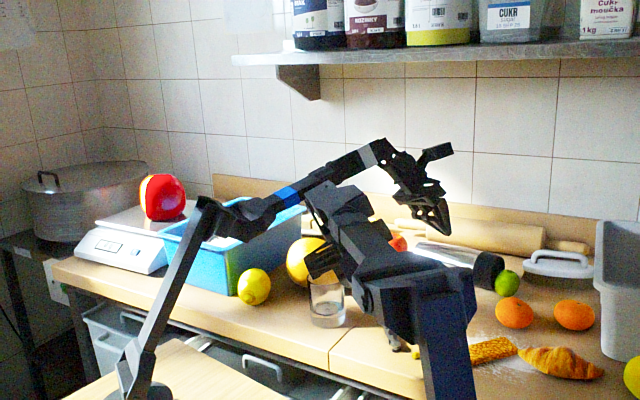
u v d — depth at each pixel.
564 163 1.340
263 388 1.012
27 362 2.047
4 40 1.915
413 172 0.977
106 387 1.043
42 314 2.167
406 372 0.922
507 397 0.846
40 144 2.076
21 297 1.969
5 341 2.048
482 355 0.931
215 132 1.957
